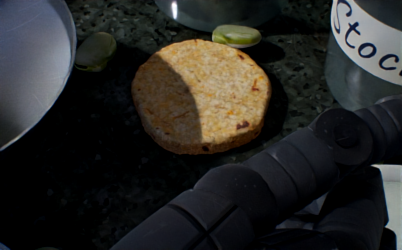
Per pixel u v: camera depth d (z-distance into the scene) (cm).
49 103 32.0
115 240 34.0
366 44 34.1
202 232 14.5
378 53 33.9
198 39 40.4
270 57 41.0
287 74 40.2
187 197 15.4
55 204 35.2
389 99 18.4
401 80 34.3
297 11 43.2
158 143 37.1
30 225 34.5
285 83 39.8
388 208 31.8
